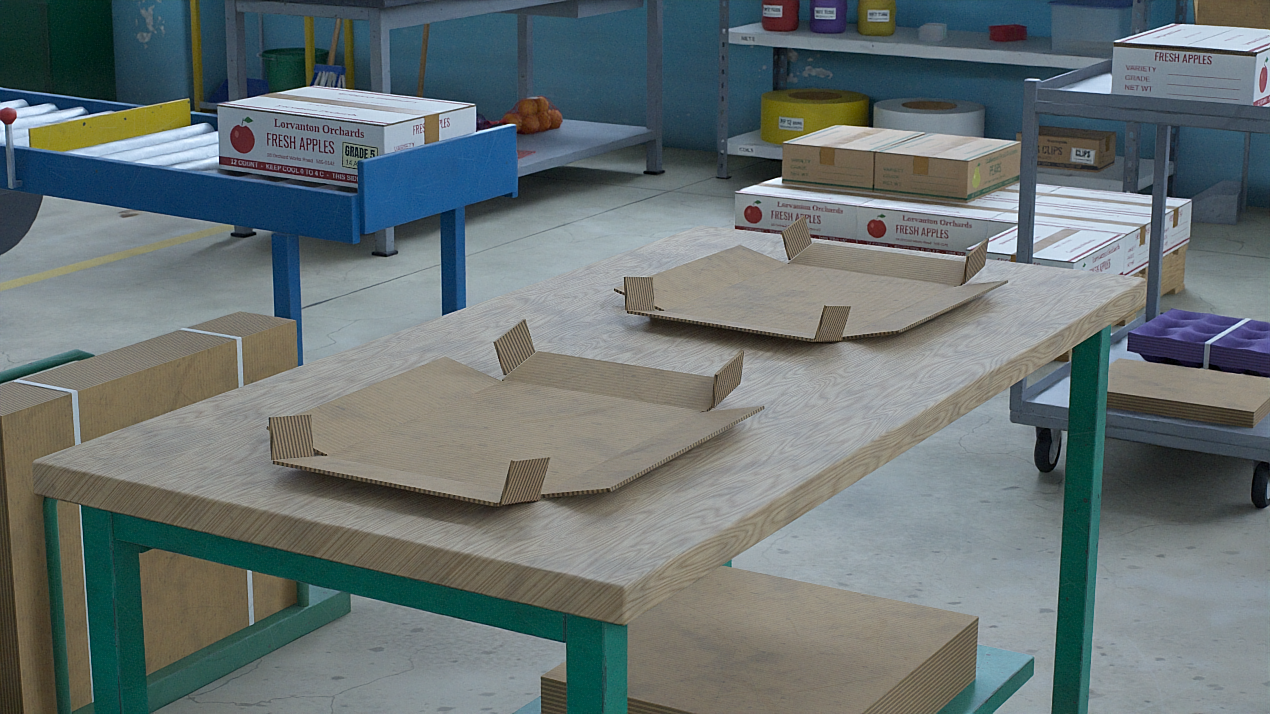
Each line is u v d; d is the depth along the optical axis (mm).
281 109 4312
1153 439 4747
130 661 2504
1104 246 6005
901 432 2592
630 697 3108
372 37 6963
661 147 8538
